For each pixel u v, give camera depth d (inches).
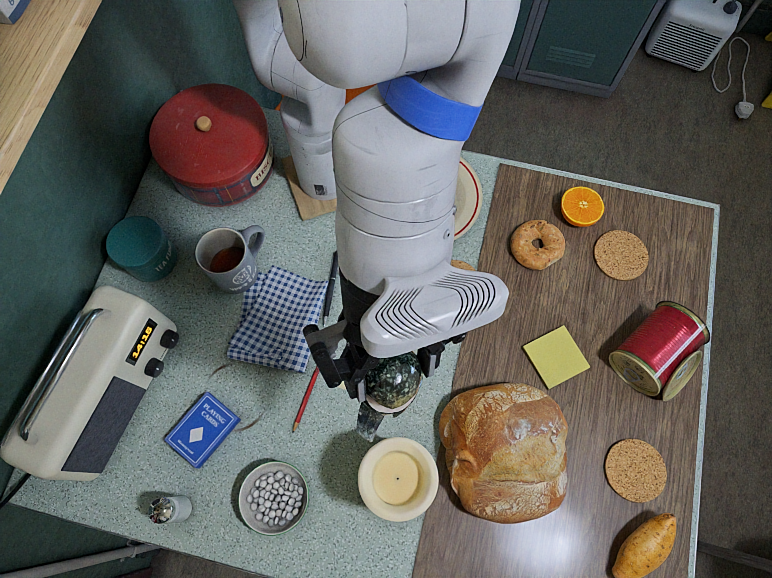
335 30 8.55
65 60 20.05
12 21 19.77
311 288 37.33
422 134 11.10
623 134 75.30
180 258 38.34
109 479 33.81
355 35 8.59
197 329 36.75
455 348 36.29
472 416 31.70
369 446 34.37
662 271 37.80
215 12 45.53
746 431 62.98
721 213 71.55
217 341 36.49
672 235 38.64
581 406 34.98
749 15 77.69
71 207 33.85
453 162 11.82
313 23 8.62
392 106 11.29
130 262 34.96
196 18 42.87
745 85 77.73
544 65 73.89
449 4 8.89
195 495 33.51
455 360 36.05
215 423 34.07
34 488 33.66
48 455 28.42
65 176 32.71
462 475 31.46
